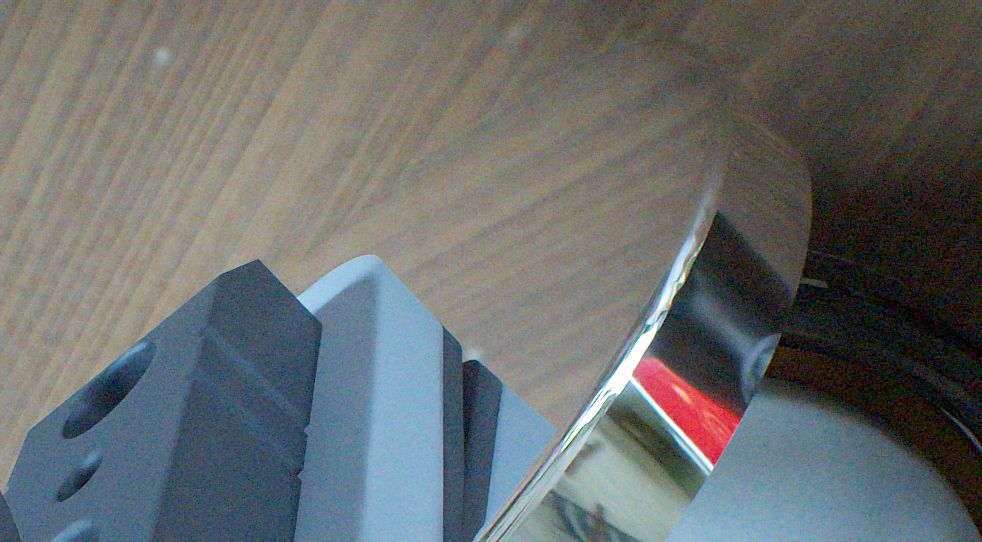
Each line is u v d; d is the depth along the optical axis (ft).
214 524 0.213
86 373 0.510
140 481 0.218
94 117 0.471
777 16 0.439
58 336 0.505
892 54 0.441
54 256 0.492
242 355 0.249
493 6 0.445
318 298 0.293
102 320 0.501
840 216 0.463
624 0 0.441
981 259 0.465
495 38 0.449
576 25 0.445
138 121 0.470
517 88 0.455
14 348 0.508
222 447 0.227
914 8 0.434
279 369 0.257
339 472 0.232
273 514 0.227
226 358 0.244
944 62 0.440
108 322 0.501
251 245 0.485
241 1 0.451
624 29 0.444
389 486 0.229
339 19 0.450
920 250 0.465
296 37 0.454
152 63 0.461
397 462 0.236
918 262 0.467
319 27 0.452
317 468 0.239
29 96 0.470
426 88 0.457
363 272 0.284
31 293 0.499
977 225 0.460
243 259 0.487
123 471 0.226
